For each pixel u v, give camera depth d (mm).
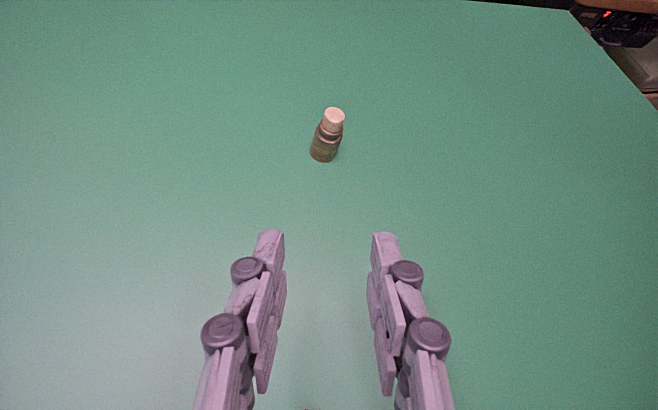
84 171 332
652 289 449
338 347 312
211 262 321
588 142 580
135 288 294
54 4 427
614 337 396
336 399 291
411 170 444
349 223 380
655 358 396
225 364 101
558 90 639
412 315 123
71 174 328
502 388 333
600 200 512
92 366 260
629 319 415
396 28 601
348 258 359
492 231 428
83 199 319
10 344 254
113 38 424
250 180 375
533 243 435
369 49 550
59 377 252
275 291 167
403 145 462
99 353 265
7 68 366
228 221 345
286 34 515
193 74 429
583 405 345
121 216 320
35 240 292
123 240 310
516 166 501
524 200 470
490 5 743
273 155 399
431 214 416
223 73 443
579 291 416
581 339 383
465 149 491
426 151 468
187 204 343
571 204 491
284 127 424
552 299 400
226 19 497
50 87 368
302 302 324
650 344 404
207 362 106
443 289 370
